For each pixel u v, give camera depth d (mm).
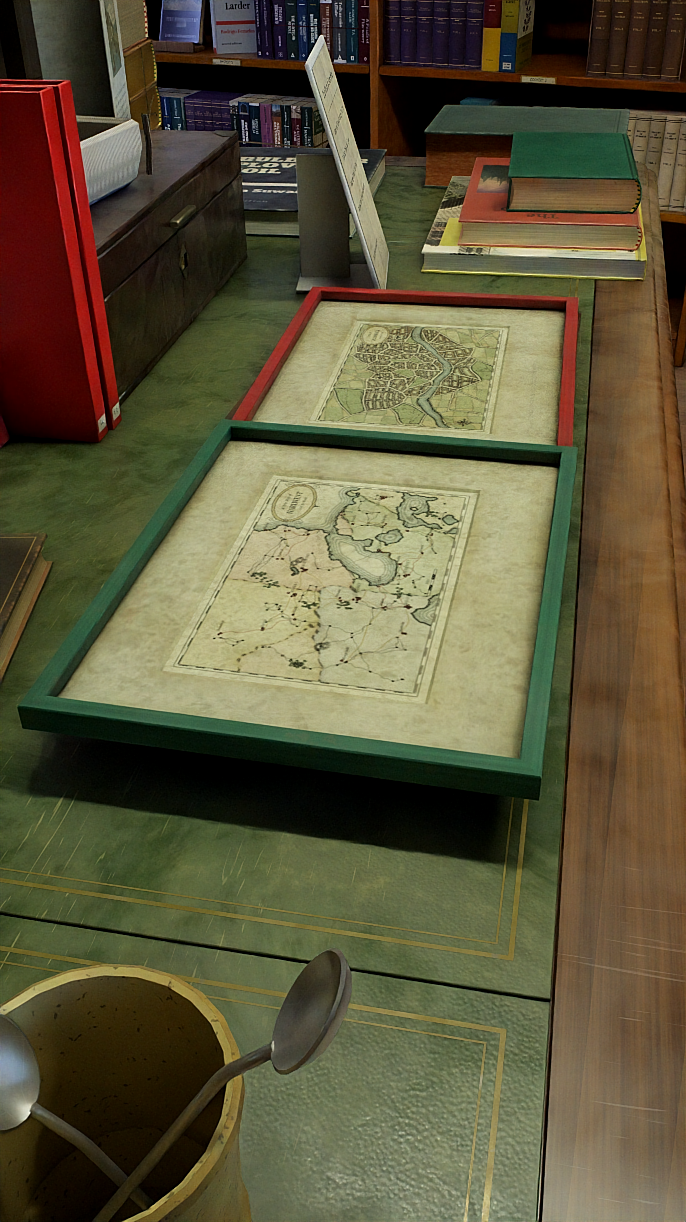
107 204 911
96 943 462
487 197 1191
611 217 1121
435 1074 410
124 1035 328
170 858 499
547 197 1133
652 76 2511
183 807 525
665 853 495
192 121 3049
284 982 444
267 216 1244
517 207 1144
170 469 803
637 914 468
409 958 453
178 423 865
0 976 450
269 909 474
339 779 538
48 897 483
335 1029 243
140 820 519
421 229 1264
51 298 779
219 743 505
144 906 478
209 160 1041
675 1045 418
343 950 456
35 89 714
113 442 841
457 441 732
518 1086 406
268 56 2854
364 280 1114
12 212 748
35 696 526
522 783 478
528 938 459
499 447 724
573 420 792
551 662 538
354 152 1091
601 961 449
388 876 488
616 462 796
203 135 1108
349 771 497
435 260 1134
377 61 2731
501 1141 389
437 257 1132
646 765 541
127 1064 336
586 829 508
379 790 532
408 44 2702
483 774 480
